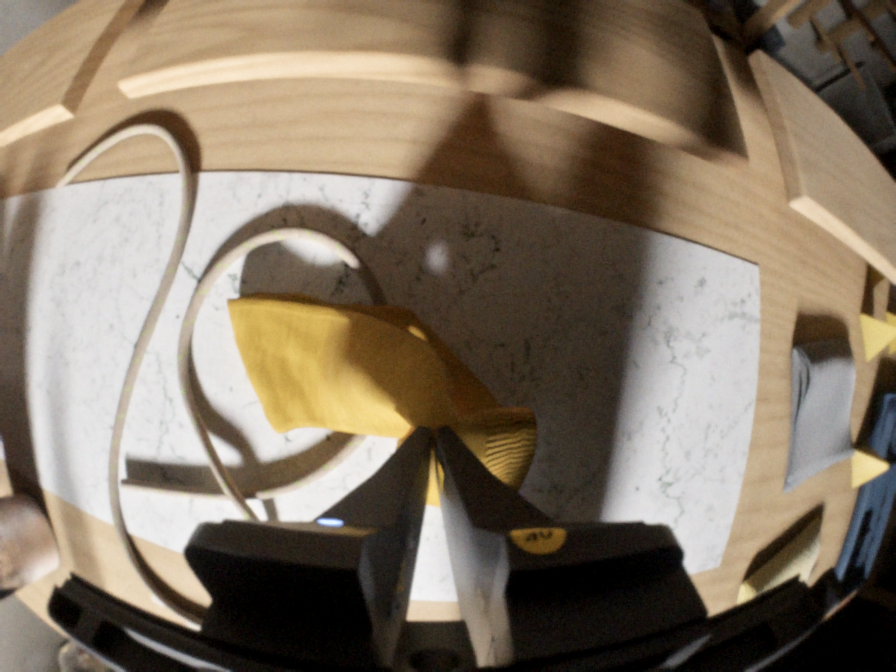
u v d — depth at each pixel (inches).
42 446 6.38
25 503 5.60
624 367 8.32
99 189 7.01
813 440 9.02
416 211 7.96
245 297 7.37
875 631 55.07
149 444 6.98
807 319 9.37
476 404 7.32
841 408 8.97
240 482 7.24
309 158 7.79
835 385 8.73
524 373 8.04
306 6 5.23
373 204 7.86
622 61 5.88
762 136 9.62
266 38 5.11
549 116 8.51
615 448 8.21
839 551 9.58
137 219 7.17
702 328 8.65
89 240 6.94
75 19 4.37
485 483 3.27
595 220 8.42
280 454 7.39
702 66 6.22
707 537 8.45
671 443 8.39
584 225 8.38
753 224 9.19
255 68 5.35
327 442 7.52
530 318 8.12
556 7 5.81
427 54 5.41
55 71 4.35
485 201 8.14
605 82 5.78
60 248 6.77
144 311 7.13
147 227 7.21
